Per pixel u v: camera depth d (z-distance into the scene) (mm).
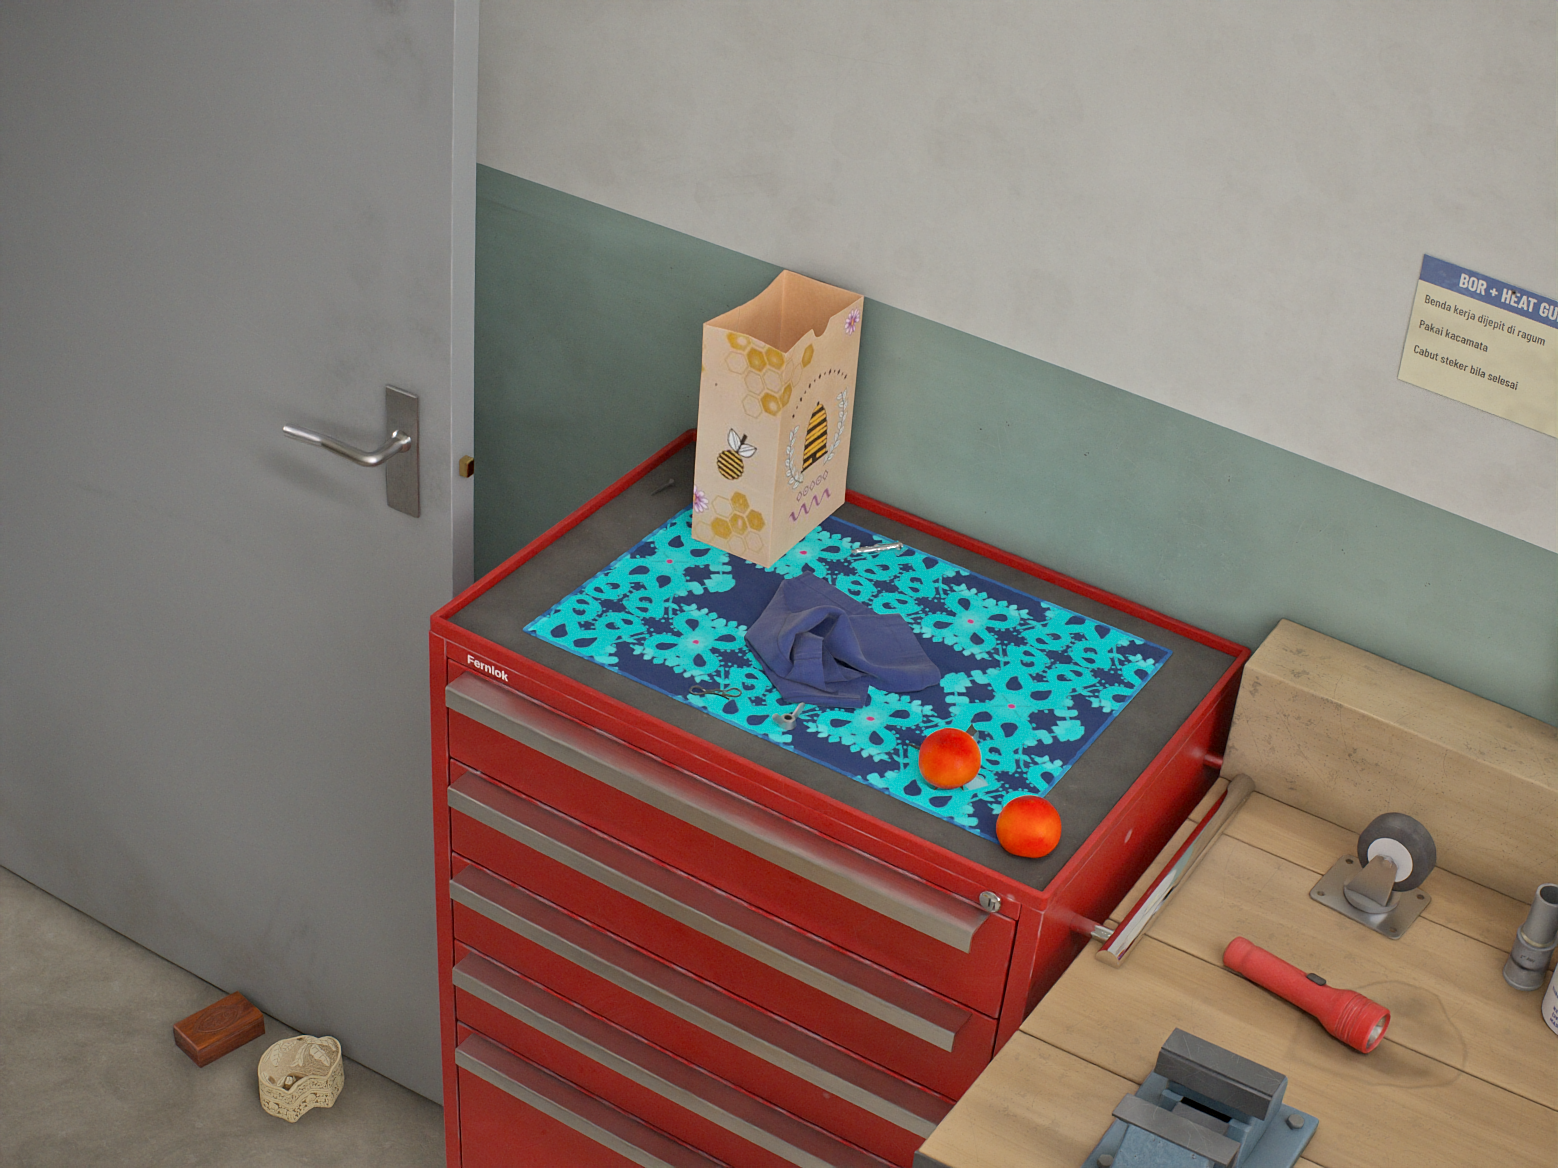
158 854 3104
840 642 2291
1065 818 2140
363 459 2443
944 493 2493
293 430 2483
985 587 2437
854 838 2127
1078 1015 2041
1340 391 2177
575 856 2300
